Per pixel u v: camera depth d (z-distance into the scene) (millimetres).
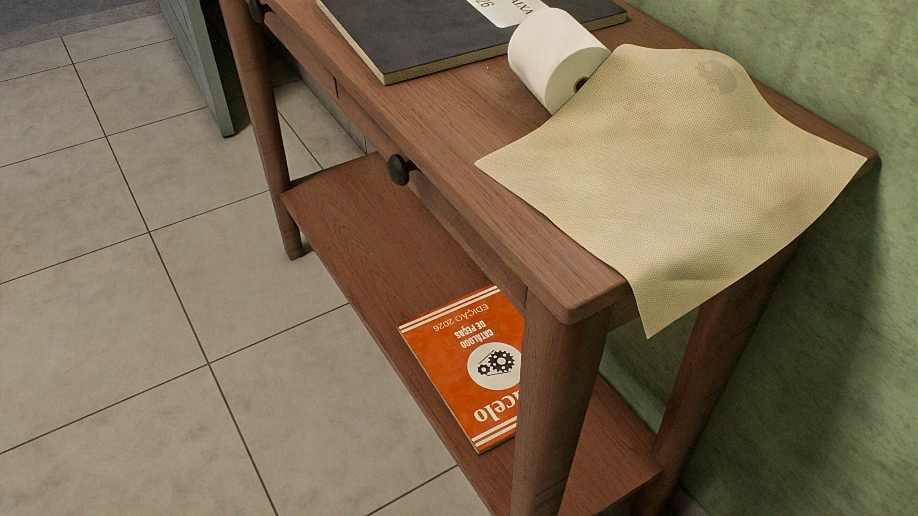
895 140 635
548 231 566
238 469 1262
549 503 831
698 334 855
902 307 692
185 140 1949
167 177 1835
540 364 642
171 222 1715
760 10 705
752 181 611
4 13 2453
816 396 834
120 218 1723
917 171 629
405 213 1448
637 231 564
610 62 637
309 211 1449
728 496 1064
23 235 1677
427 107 688
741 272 575
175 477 1249
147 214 1734
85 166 1863
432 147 642
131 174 1842
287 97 2105
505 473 1046
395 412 1348
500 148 642
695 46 778
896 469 773
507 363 1172
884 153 649
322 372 1411
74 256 1630
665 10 812
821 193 607
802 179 613
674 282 549
